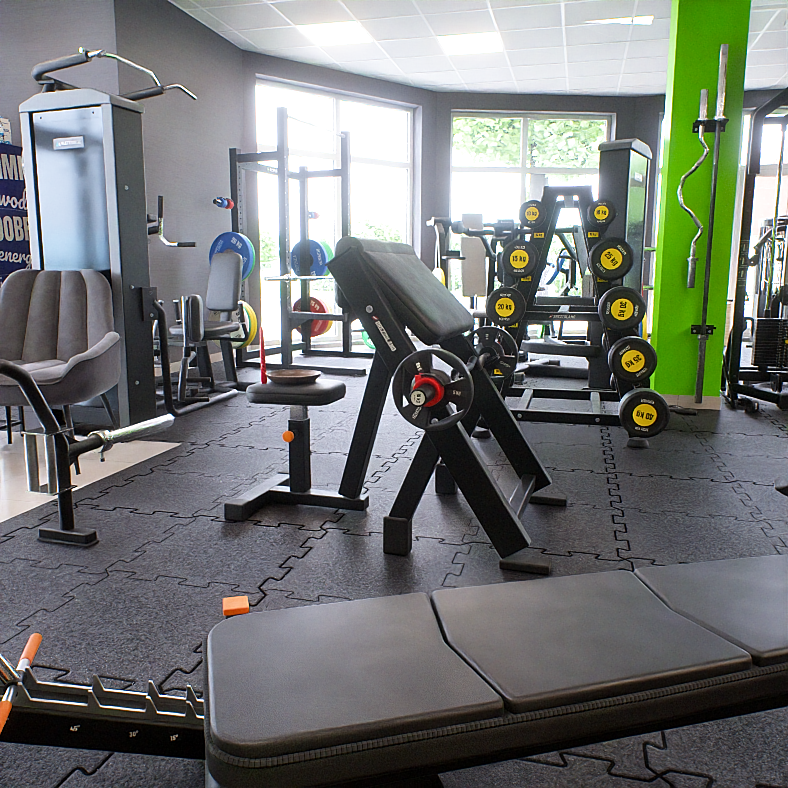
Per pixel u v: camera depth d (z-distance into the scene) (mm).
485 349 2846
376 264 2204
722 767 1299
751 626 877
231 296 5020
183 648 1697
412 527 2503
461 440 2135
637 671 777
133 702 1206
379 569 2150
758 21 6408
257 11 6204
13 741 1115
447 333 2276
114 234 3588
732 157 4441
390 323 2148
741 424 4224
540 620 889
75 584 2040
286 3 6015
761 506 2746
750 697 806
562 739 739
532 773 1280
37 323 3544
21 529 2469
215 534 2429
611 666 786
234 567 2160
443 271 7299
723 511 2686
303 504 2701
